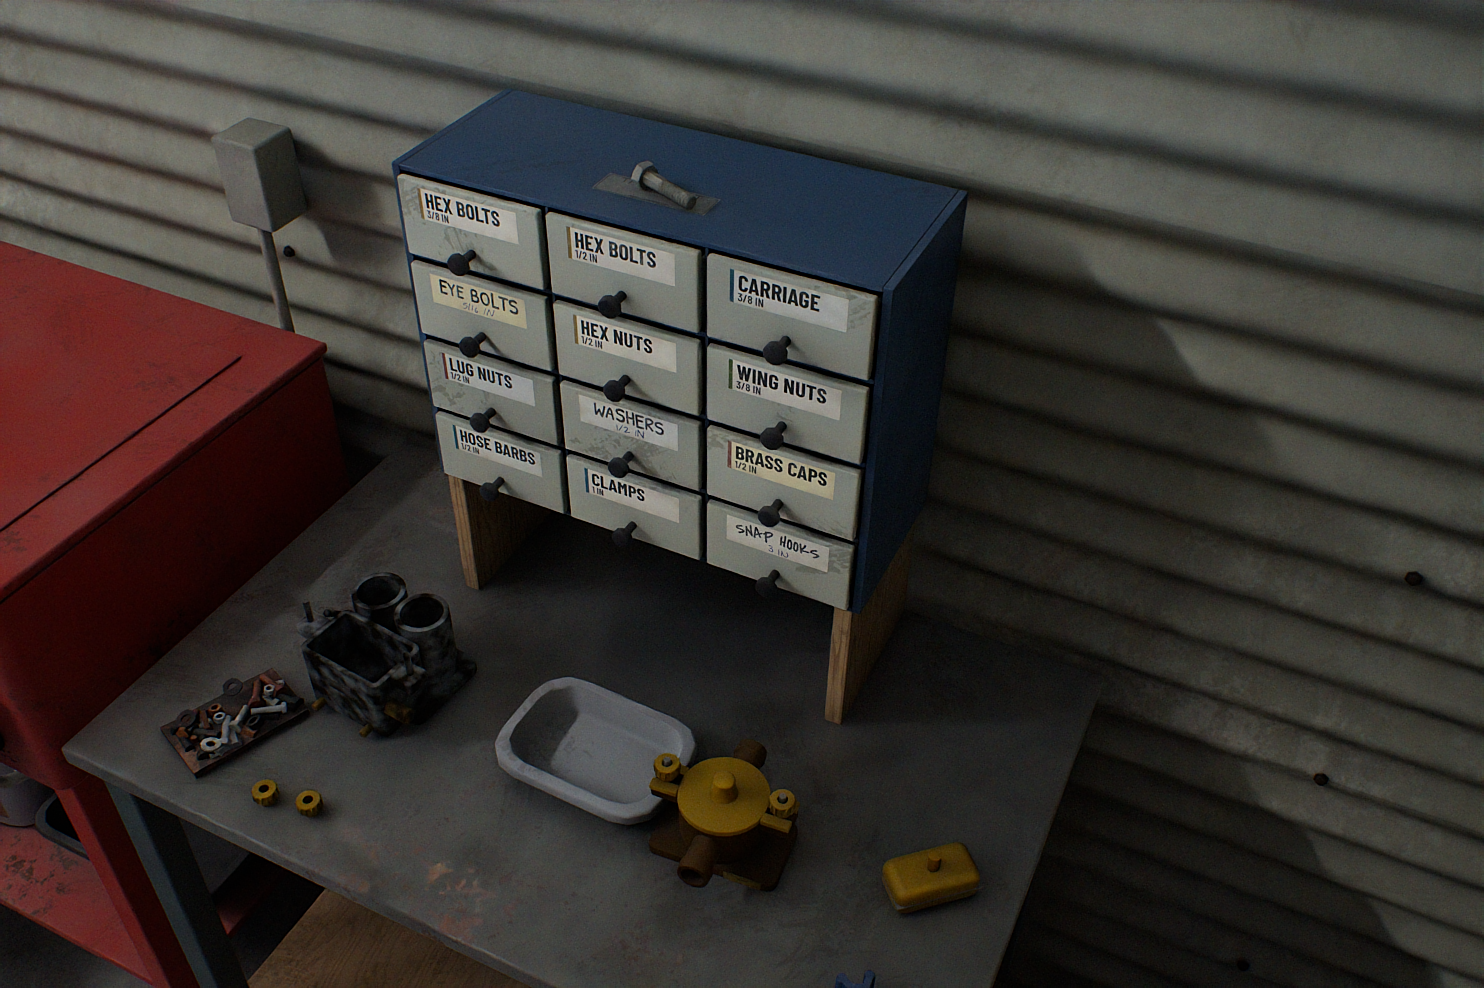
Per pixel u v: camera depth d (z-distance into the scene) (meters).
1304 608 1.200
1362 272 1.004
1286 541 1.168
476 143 1.109
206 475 1.382
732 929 1.077
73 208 1.686
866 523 1.081
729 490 1.117
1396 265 0.988
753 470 1.090
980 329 1.183
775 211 1.026
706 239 0.990
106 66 1.509
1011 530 1.321
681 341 1.044
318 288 1.559
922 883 1.079
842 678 1.205
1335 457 1.115
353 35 1.300
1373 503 1.111
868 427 1.035
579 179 1.062
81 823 1.393
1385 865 1.358
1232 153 0.993
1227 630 1.258
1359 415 1.072
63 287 1.573
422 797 1.173
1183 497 1.194
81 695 1.310
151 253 1.644
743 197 1.043
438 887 1.102
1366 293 1.028
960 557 1.348
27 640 1.227
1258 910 1.475
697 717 1.250
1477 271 0.969
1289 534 1.164
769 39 1.113
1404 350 1.024
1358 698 1.254
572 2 1.175
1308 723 1.275
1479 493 1.078
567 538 1.441
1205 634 1.267
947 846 1.108
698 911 1.090
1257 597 1.218
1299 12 0.934
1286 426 1.124
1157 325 1.123
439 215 1.079
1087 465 1.223
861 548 1.100
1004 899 1.103
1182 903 1.504
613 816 1.129
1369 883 1.363
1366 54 0.922
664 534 1.185
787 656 1.312
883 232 1.003
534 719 1.221
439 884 1.105
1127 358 1.134
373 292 1.532
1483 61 0.898
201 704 1.250
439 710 1.250
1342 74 0.928
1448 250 0.977
